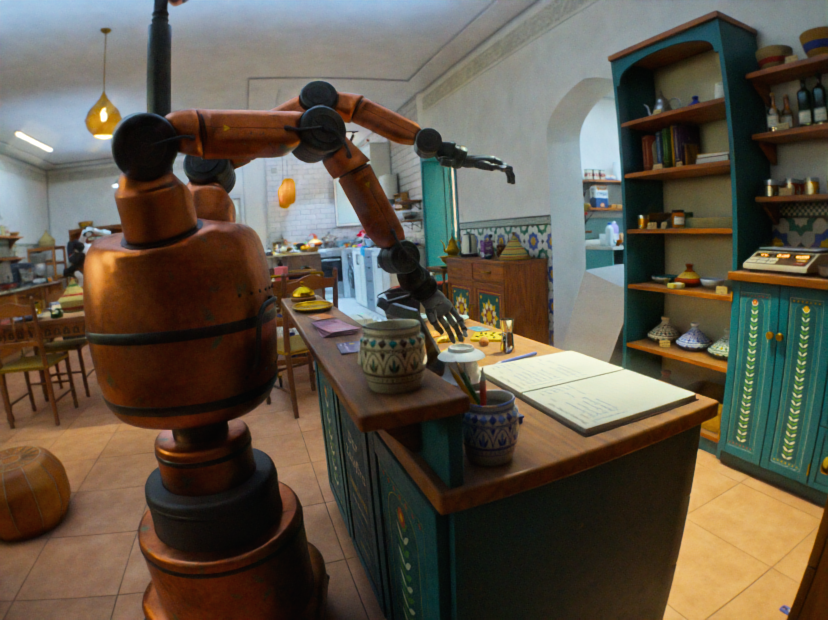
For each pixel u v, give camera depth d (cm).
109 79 385.0
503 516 62.8
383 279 623.7
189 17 300.1
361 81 499.5
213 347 75.8
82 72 353.1
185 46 349.9
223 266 77.1
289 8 312.7
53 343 333.6
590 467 65.7
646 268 239.9
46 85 358.9
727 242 202.9
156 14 79.0
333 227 897.0
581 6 272.0
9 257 537.9
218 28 327.9
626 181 228.4
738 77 161.4
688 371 234.3
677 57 205.4
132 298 70.6
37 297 545.4
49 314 296.3
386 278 609.8
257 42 367.3
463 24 364.6
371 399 57.2
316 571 107.0
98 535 152.2
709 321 218.5
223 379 77.7
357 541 134.8
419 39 394.9
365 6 322.6
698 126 208.2
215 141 71.9
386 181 663.4
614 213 488.1
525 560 65.7
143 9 272.9
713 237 210.8
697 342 207.4
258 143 76.1
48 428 259.7
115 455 225.9
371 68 465.3
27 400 315.8
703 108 176.4
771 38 158.3
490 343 137.0
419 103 565.0
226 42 357.1
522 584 66.3
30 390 288.7
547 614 69.7
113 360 72.5
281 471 213.0
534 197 363.4
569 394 86.0
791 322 143.1
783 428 147.1
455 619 62.4
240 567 80.2
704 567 119.2
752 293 159.1
